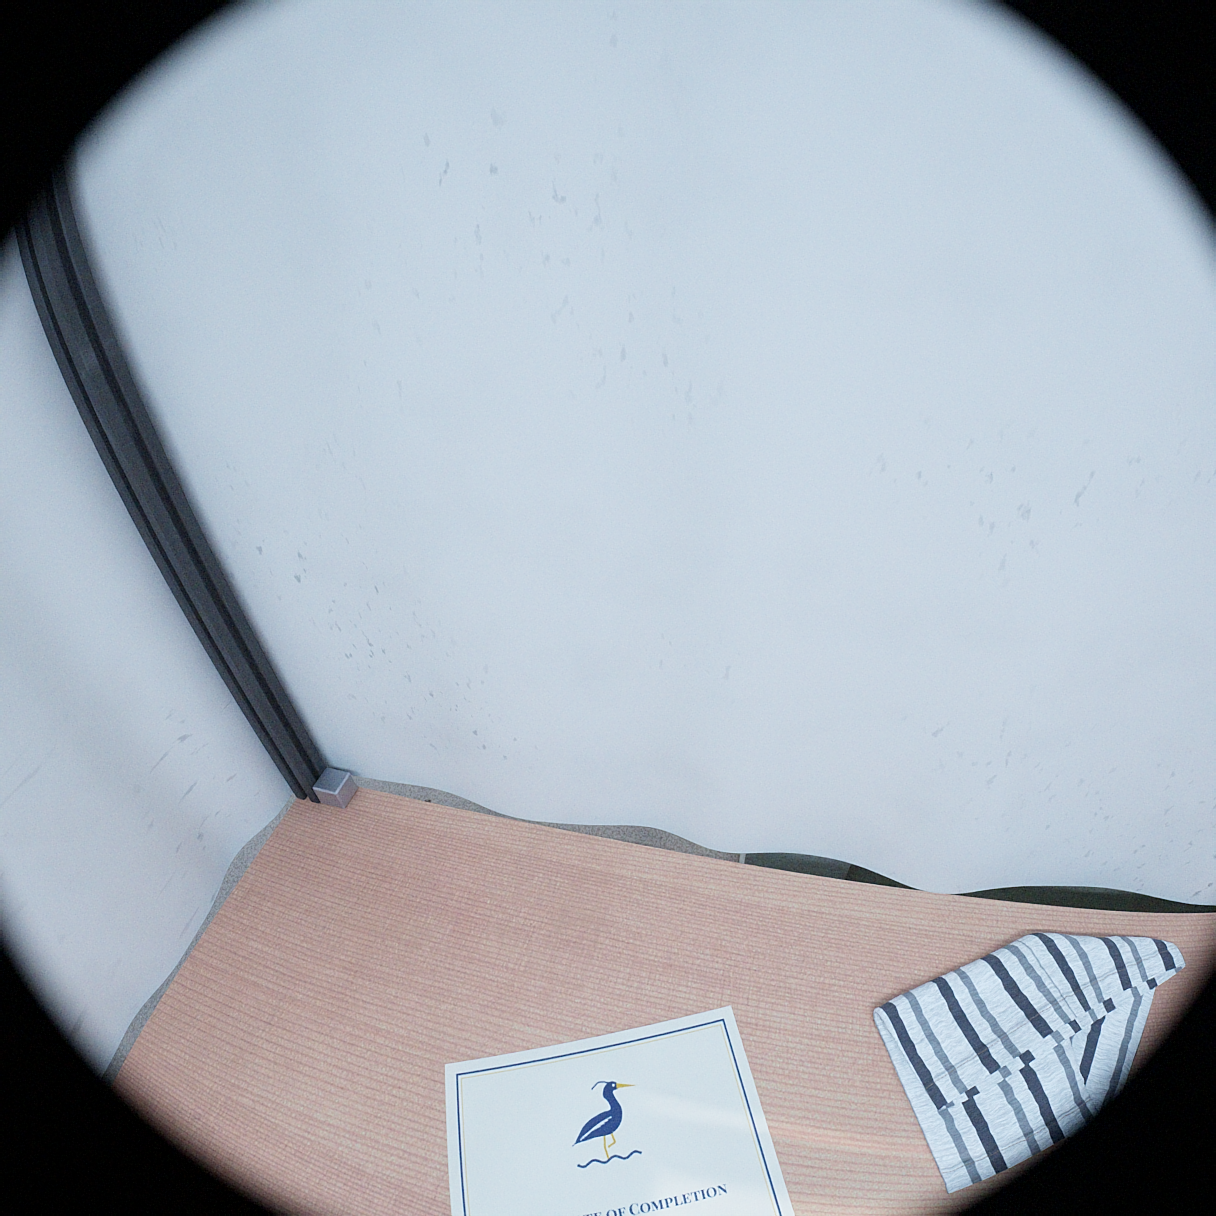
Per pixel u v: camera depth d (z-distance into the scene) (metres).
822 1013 0.427
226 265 0.326
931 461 0.298
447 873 0.539
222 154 0.286
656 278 0.281
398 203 0.279
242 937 0.492
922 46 0.198
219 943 0.487
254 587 0.486
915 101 0.211
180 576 0.433
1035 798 0.411
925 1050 0.392
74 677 0.391
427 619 0.451
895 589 0.348
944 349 0.265
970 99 0.205
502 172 0.265
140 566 0.428
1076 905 0.623
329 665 0.527
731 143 0.235
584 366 0.317
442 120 0.254
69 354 0.337
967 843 0.446
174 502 0.414
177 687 0.471
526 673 0.459
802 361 0.281
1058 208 0.218
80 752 0.391
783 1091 0.388
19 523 0.342
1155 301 0.221
